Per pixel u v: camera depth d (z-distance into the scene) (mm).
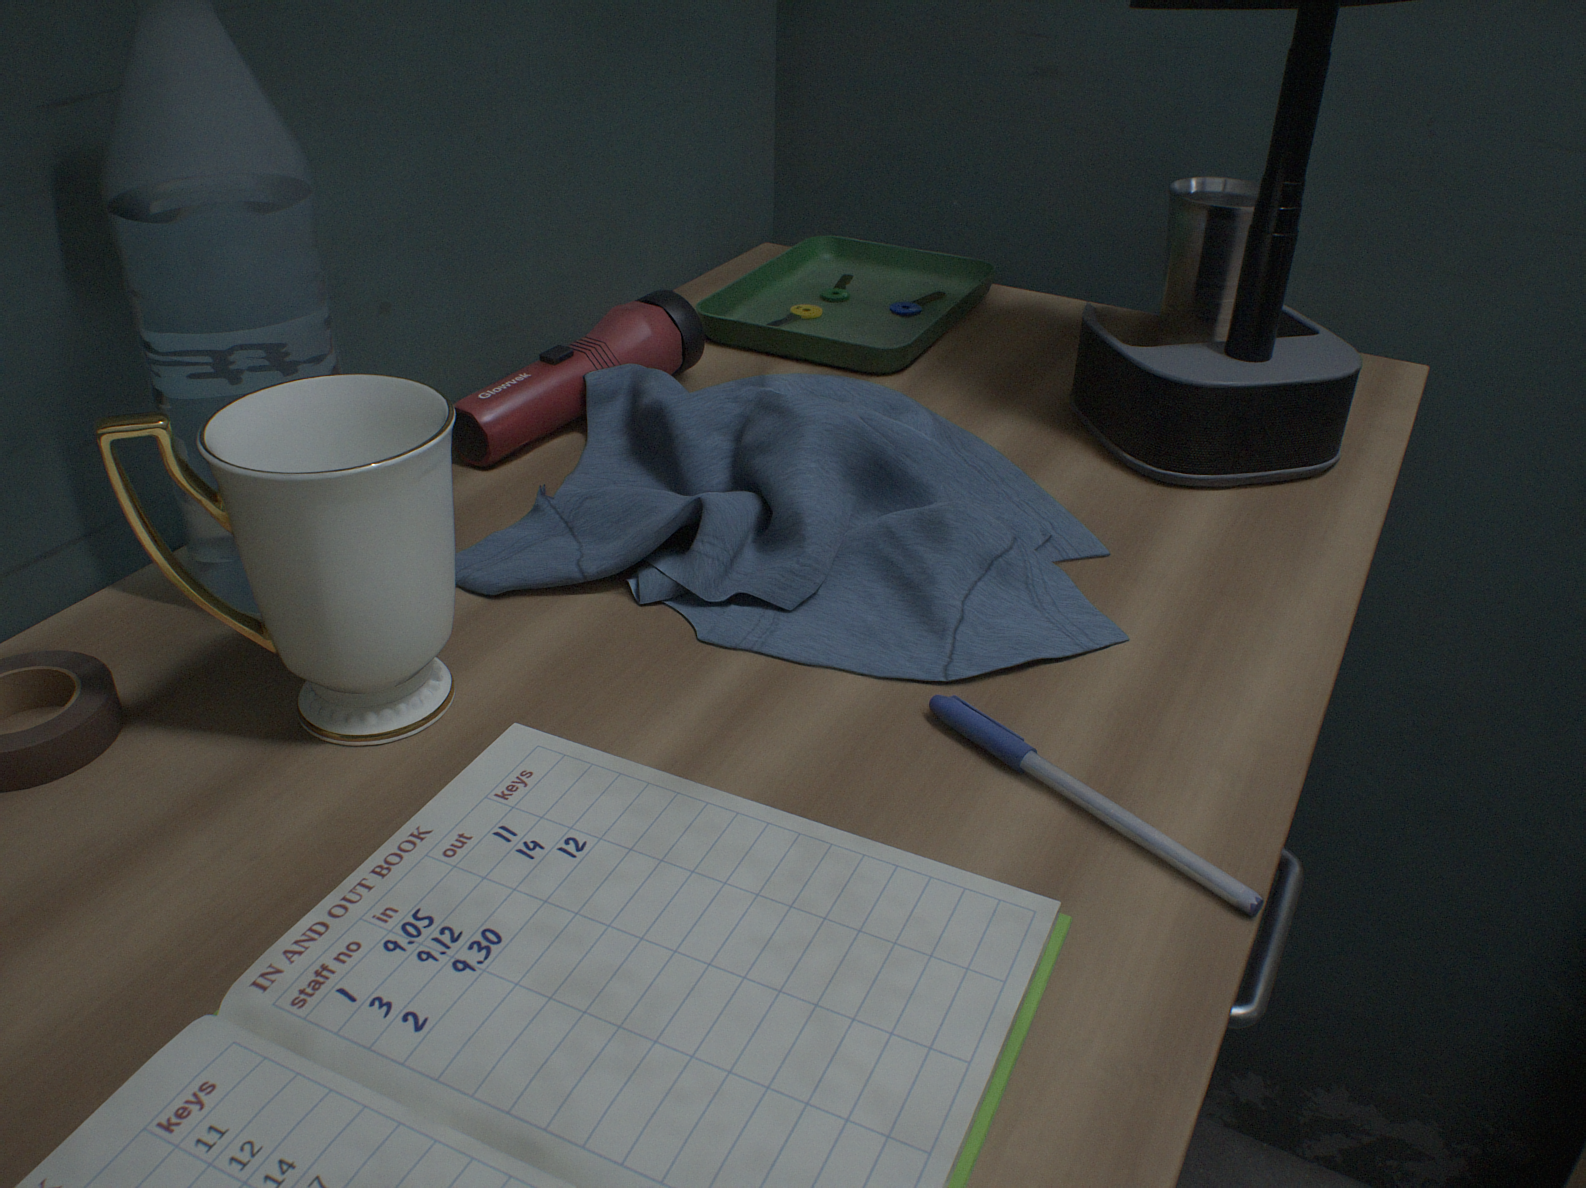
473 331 772
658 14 849
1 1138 347
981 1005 383
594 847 436
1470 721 974
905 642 559
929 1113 351
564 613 576
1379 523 665
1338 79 822
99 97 526
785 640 557
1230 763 497
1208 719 520
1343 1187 1227
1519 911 1025
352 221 666
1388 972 1110
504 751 478
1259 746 506
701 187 952
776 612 575
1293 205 643
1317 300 890
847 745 501
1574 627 906
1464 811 1009
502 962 392
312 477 421
